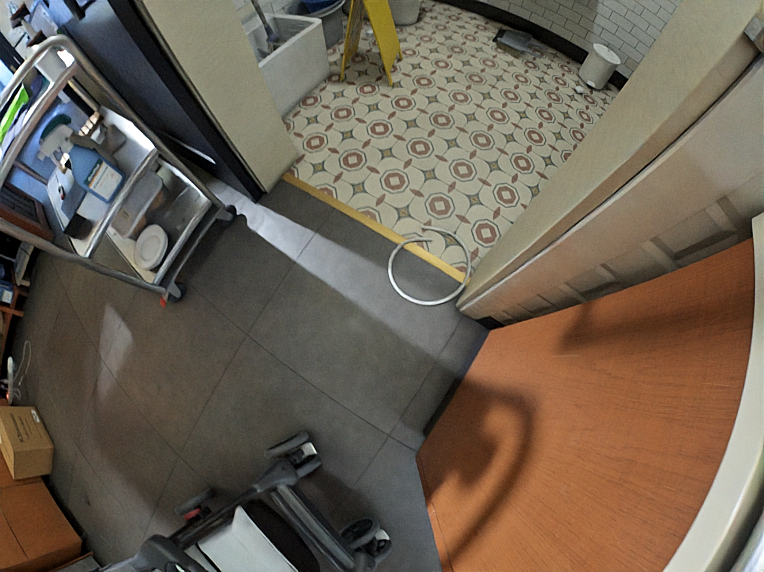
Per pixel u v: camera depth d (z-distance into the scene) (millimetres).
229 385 926
